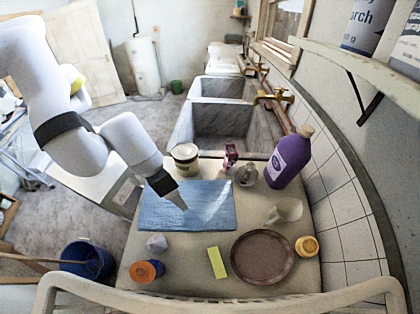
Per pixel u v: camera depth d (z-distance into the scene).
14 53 0.118
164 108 2.476
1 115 1.091
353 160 0.306
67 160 0.185
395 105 0.190
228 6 1.626
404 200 0.166
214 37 2.075
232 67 1.431
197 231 0.420
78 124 0.182
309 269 0.321
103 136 0.265
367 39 0.132
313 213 0.448
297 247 0.344
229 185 0.519
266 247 0.376
